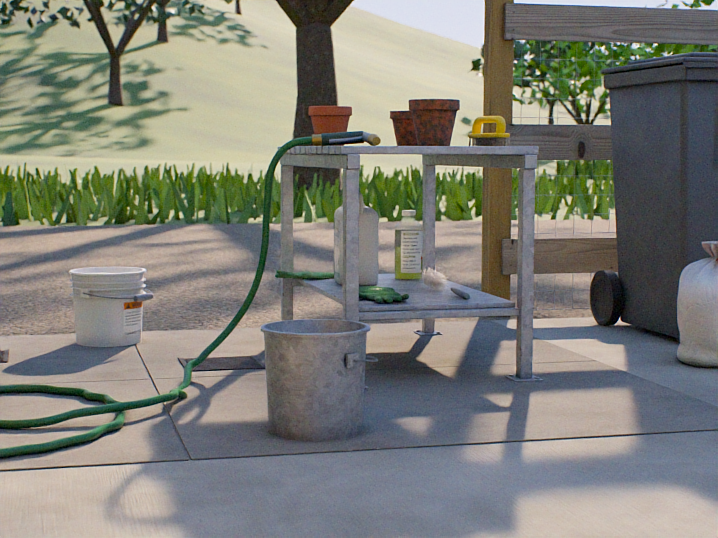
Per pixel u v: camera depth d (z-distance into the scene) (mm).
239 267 6827
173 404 3116
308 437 2729
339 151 3294
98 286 4001
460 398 3200
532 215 3418
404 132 4003
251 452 2623
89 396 3153
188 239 8957
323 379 2713
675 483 2401
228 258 7393
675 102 4023
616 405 3116
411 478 2434
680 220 4047
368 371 3588
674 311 4128
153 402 2985
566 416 2986
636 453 2639
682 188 4025
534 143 4773
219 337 3542
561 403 3140
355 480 2418
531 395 3242
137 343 4097
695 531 2098
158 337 4229
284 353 2723
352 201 3293
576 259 4857
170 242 8662
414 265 4044
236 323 3563
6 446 2670
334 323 2916
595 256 4875
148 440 2729
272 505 2246
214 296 5471
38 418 2840
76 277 4035
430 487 2369
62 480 2412
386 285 3889
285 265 4172
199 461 2562
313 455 2615
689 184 4018
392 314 3363
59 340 4157
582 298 5429
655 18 4849
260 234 9507
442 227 10427
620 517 2177
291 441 2723
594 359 3828
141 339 4184
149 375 3539
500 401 3163
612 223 11063
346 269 3305
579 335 4326
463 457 2601
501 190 4782
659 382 3450
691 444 2721
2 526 2116
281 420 2751
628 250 4423
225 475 2453
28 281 6075
